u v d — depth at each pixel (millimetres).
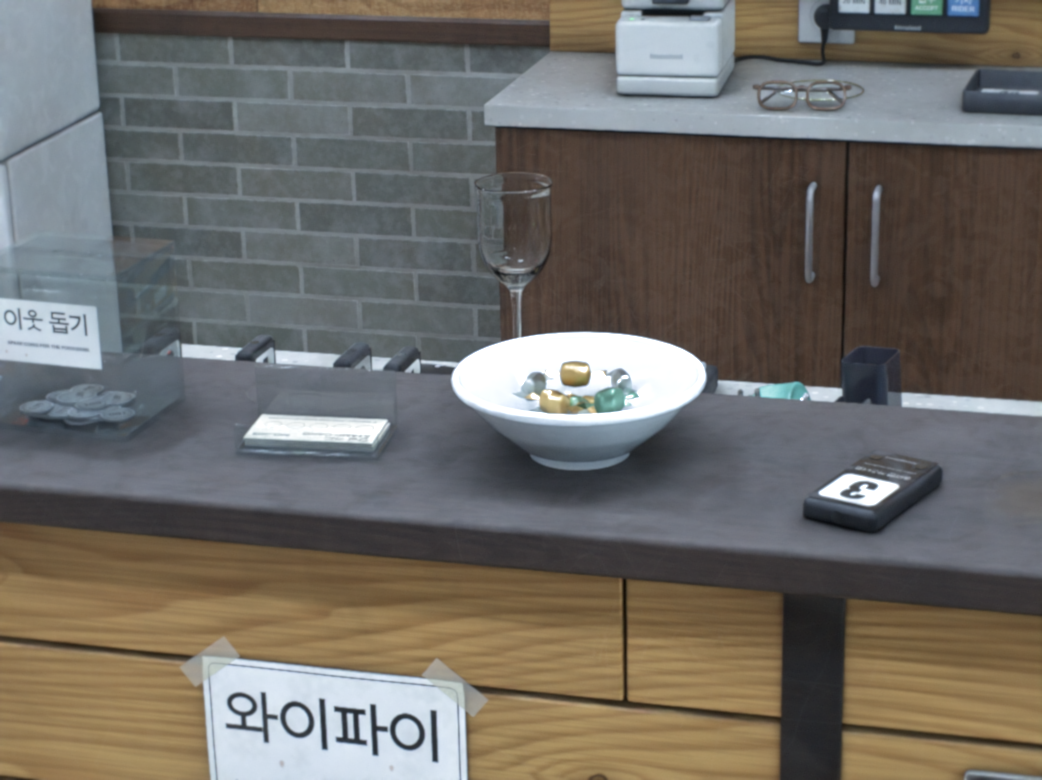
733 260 3211
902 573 1368
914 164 3099
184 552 1571
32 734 1657
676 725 1518
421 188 3711
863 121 3087
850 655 1467
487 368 1568
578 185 3233
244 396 1662
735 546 1393
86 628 1614
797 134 3117
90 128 3737
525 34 3572
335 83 3690
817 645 1467
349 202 3755
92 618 1609
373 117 3692
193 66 3746
